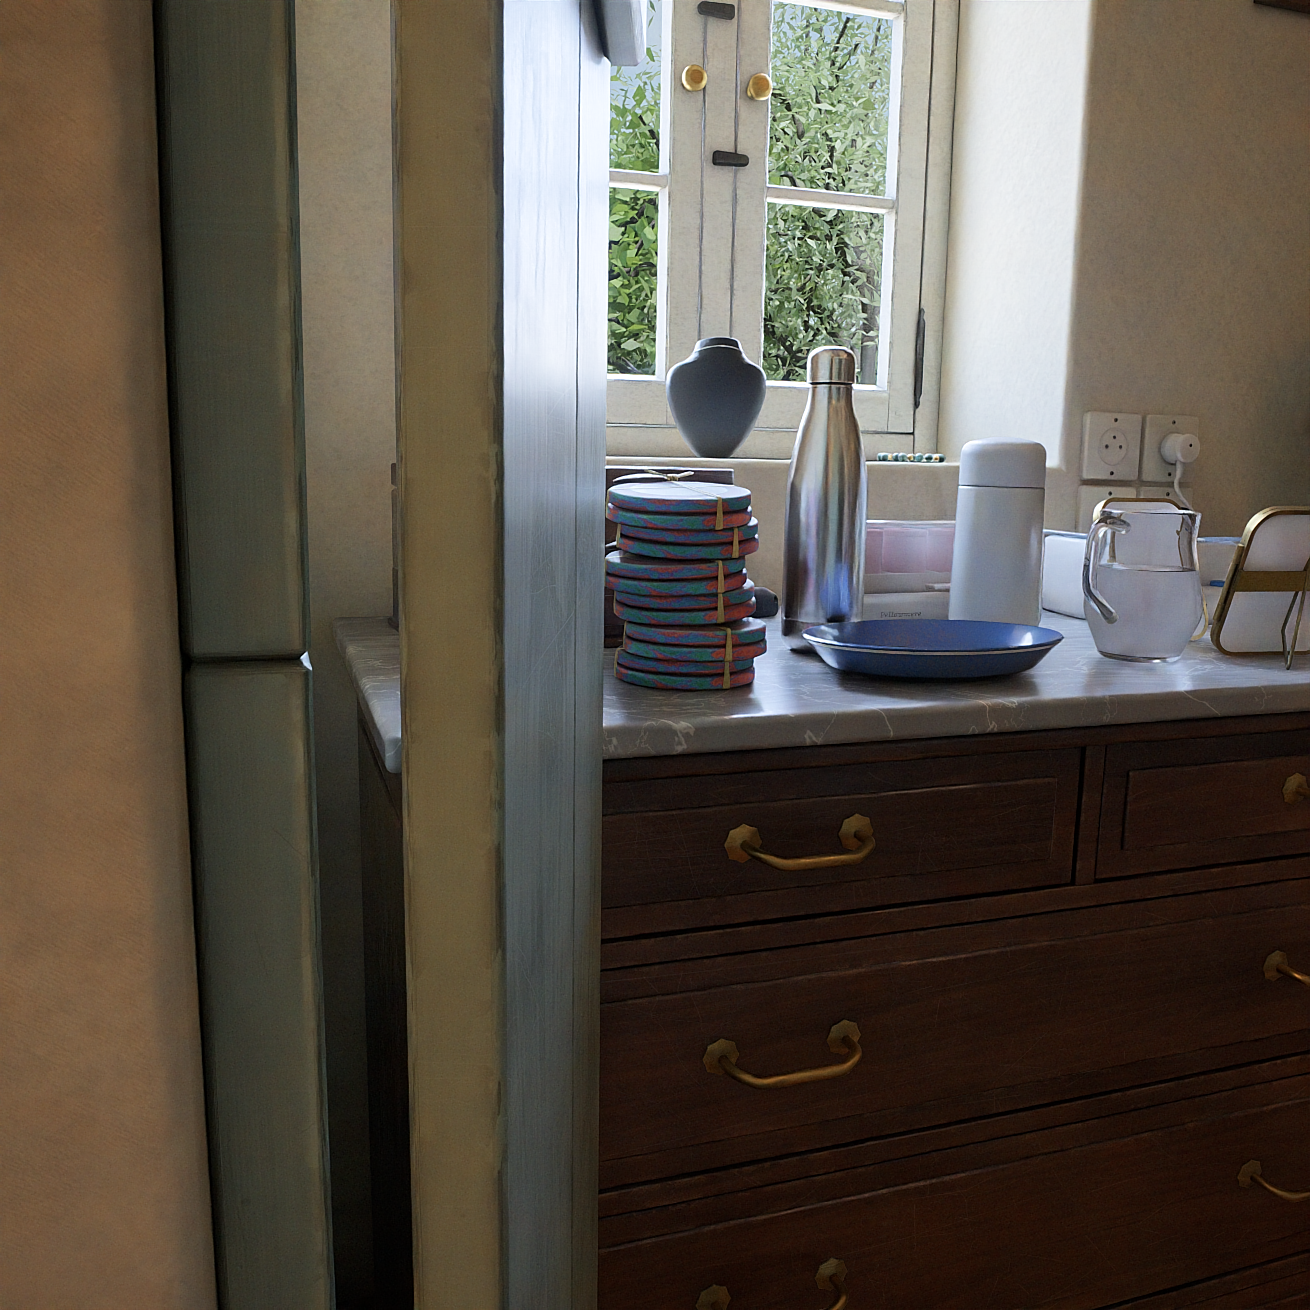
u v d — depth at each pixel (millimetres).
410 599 280
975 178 1570
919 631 981
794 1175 845
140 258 240
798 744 761
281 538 274
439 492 276
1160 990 930
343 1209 1281
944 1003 862
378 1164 1109
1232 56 1413
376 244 1131
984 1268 918
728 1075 786
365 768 1064
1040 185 1441
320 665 1179
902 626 981
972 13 1560
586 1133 594
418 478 275
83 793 250
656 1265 818
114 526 244
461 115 261
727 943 795
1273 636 1020
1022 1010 887
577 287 454
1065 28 1383
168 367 269
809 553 967
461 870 291
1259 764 925
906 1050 858
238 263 261
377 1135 1105
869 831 813
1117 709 840
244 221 260
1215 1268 1010
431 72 260
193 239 258
